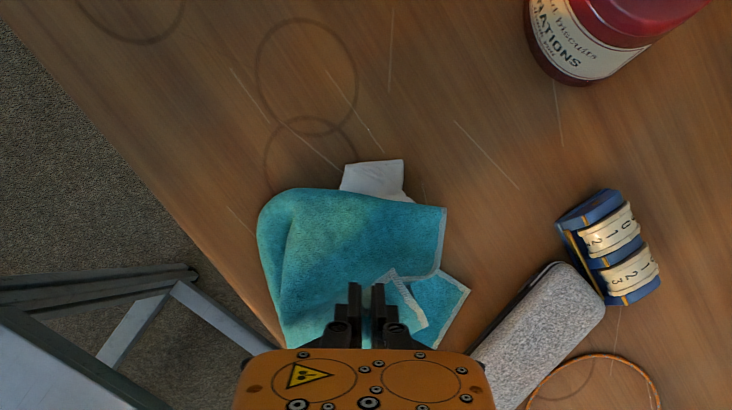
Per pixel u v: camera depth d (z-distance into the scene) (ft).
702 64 1.317
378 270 1.293
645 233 1.433
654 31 0.962
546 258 1.418
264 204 1.281
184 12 1.143
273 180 1.266
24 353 1.673
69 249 3.502
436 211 1.263
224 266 1.313
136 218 3.495
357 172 1.241
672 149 1.372
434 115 1.269
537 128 1.310
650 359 1.556
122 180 3.416
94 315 3.650
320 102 1.228
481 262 1.397
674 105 1.338
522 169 1.336
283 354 0.660
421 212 1.251
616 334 1.516
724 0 1.280
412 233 1.275
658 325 1.525
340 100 1.232
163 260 3.597
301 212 1.204
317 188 1.225
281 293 1.288
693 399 1.620
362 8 1.182
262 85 1.202
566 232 1.334
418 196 1.323
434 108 1.265
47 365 1.693
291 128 1.237
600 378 1.554
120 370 3.791
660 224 1.431
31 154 3.313
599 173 1.366
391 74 1.230
